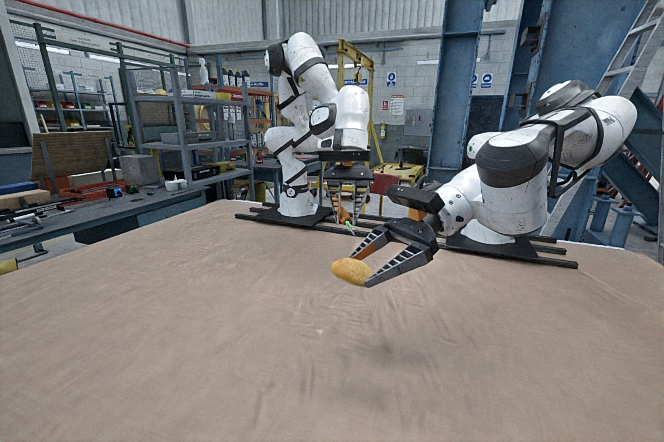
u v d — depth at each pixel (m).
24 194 1.585
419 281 0.889
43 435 0.448
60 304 0.756
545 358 0.608
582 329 0.694
